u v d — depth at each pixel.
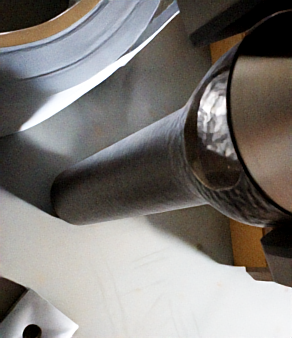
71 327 0.165
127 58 0.144
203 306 0.194
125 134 0.180
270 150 0.065
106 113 0.177
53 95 0.125
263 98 0.064
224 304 0.198
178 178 0.094
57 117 0.169
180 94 0.191
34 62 0.121
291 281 0.078
